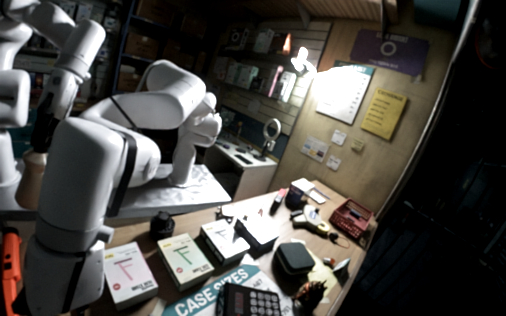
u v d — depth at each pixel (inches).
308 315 15.05
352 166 47.24
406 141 37.51
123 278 11.85
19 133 45.92
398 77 37.74
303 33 54.92
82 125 5.48
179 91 13.57
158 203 27.98
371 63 41.97
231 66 67.30
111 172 6.57
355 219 37.54
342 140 49.04
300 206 36.04
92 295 7.05
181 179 33.95
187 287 14.46
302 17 50.30
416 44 33.40
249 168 54.37
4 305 5.84
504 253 52.24
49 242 4.99
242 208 29.42
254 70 62.01
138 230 18.46
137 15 62.51
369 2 33.31
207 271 15.48
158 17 68.19
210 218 24.74
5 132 15.52
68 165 5.12
